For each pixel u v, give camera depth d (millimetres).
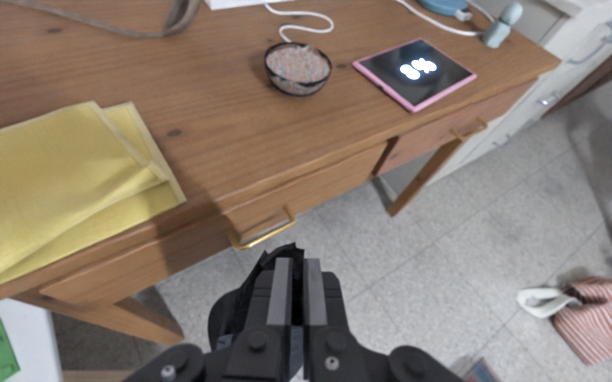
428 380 62
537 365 1042
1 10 431
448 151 916
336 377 62
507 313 1134
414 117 445
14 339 470
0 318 481
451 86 494
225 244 409
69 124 320
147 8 496
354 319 1030
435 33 618
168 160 330
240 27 510
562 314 1108
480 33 645
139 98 376
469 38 631
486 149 1464
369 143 416
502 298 1166
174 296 979
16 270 241
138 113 362
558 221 1448
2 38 398
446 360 1003
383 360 72
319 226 1217
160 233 302
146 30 461
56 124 318
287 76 392
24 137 302
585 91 1930
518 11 568
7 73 364
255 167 344
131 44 435
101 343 875
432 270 1186
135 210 287
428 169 1013
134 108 355
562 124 1943
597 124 2013
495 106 620
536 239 1362
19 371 449
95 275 290
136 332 604
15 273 240
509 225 1383
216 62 444
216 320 319
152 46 441
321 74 412
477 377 981
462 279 1185
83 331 884
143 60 419
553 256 1323
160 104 376
